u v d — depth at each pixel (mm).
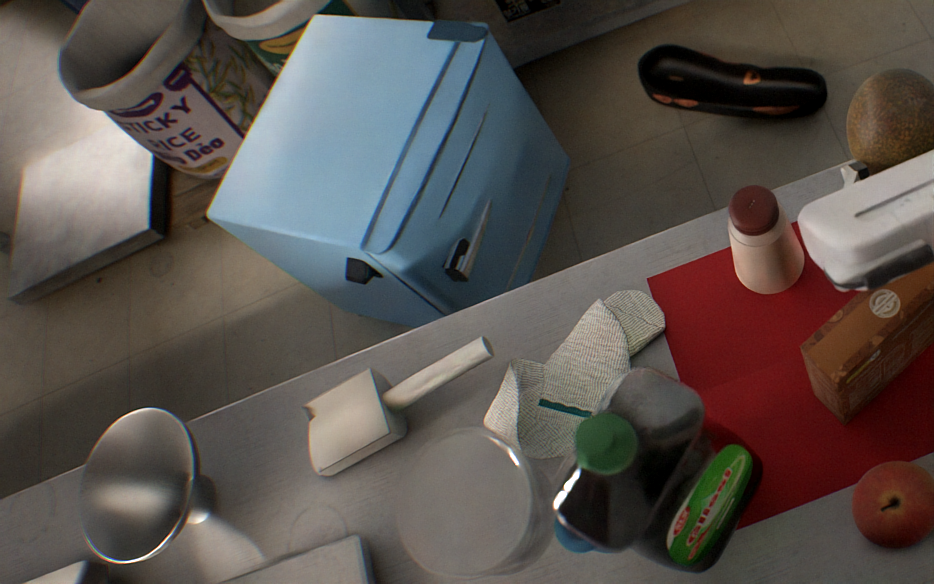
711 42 1967
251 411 718
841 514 645
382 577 645
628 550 645
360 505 673
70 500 690
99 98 1479
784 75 1855
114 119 1604
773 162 1811
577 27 1869
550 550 648
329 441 697
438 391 713
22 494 696
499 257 1574
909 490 589
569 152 1867
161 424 651
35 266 1789
